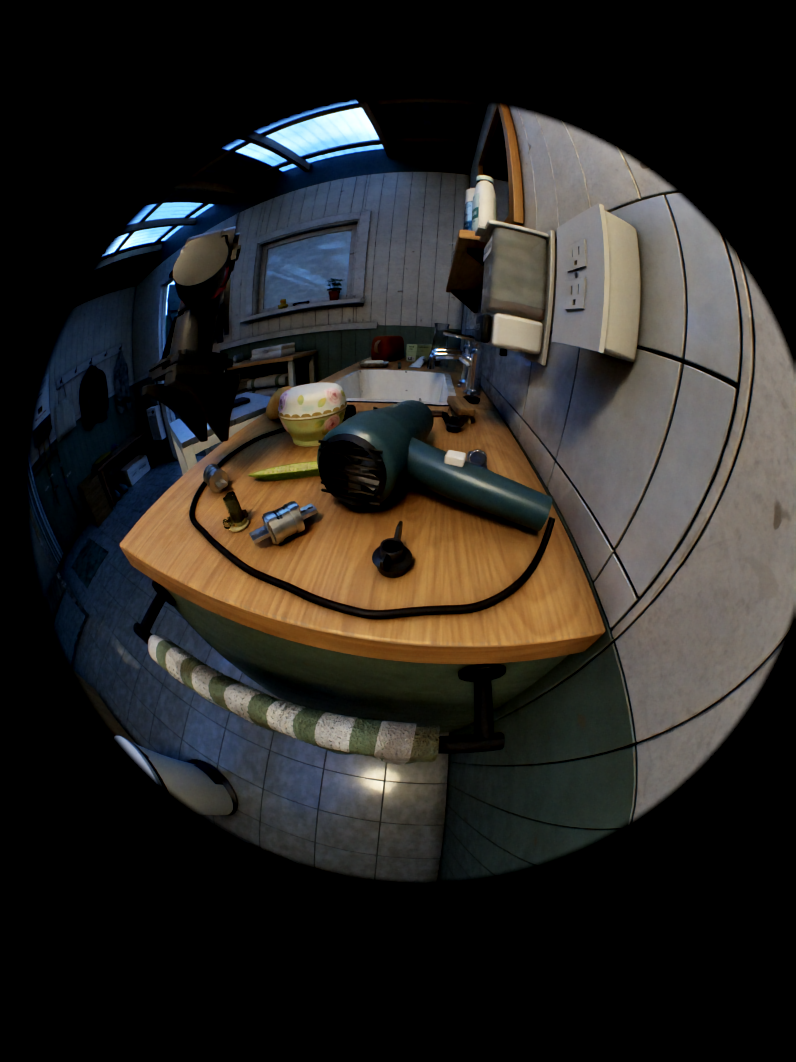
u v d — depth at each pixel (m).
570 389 0.253
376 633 0.158
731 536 0.058
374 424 0.229
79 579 0.517
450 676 0.215
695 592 0.078
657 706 0.067
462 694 0.259
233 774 0.294
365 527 0.244
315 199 0.875
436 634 0.160
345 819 0.276
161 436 1.827
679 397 0.099
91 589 0.561
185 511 0.233
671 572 0.103
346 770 0.472
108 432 1.267
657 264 0.073
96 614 0.467
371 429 0.221
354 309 1.416
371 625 0.163
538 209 0.213
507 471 0.349
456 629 0.164
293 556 0.206
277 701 0.151
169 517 0.220
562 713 0.166
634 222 0.065
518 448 0.416
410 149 0.596
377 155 0.633
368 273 1.275
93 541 0.865
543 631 0.159
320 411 0.344
